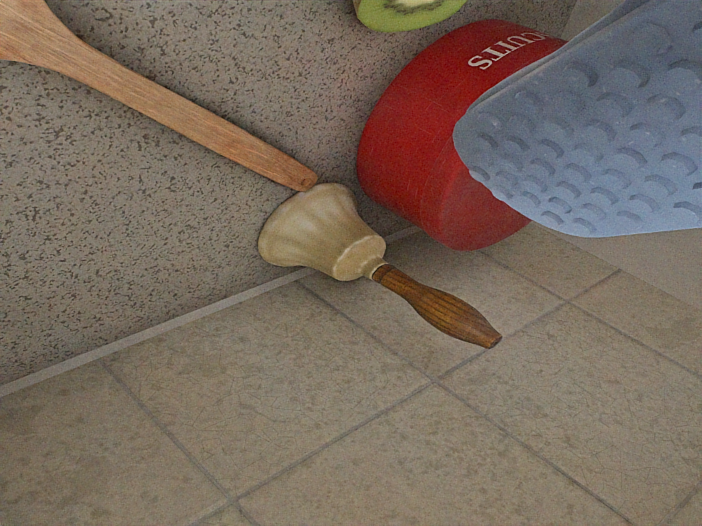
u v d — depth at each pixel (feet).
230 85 1.049
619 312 1.629
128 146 1.004
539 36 1.293
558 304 1.625
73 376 1.252
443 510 1.112
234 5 0.950
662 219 0.215
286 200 1.352
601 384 1.411
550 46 1.251
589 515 1.140
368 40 1.181
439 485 1.152
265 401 1.259
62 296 1.137
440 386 1.348
